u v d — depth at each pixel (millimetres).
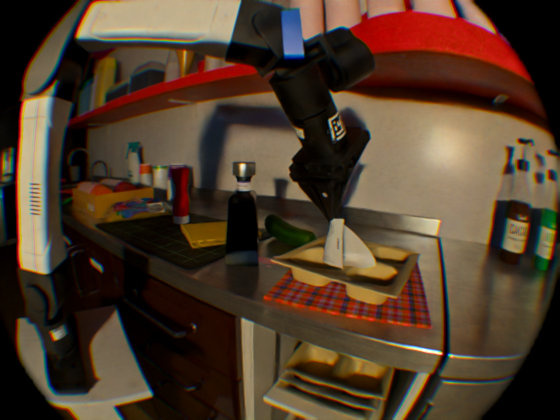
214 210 937
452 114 614
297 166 337
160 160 1285
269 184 974
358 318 323
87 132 1777
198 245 551
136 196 873
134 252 521
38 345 254
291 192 933
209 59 1022
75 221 733
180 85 819
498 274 412
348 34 261
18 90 2115
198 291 425
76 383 214
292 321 336
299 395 443
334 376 421
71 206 929
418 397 317
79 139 1866
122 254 556
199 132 1112
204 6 210
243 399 454
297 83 250
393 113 709
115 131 1514
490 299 327
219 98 1016
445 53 299
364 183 796
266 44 230
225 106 1018
